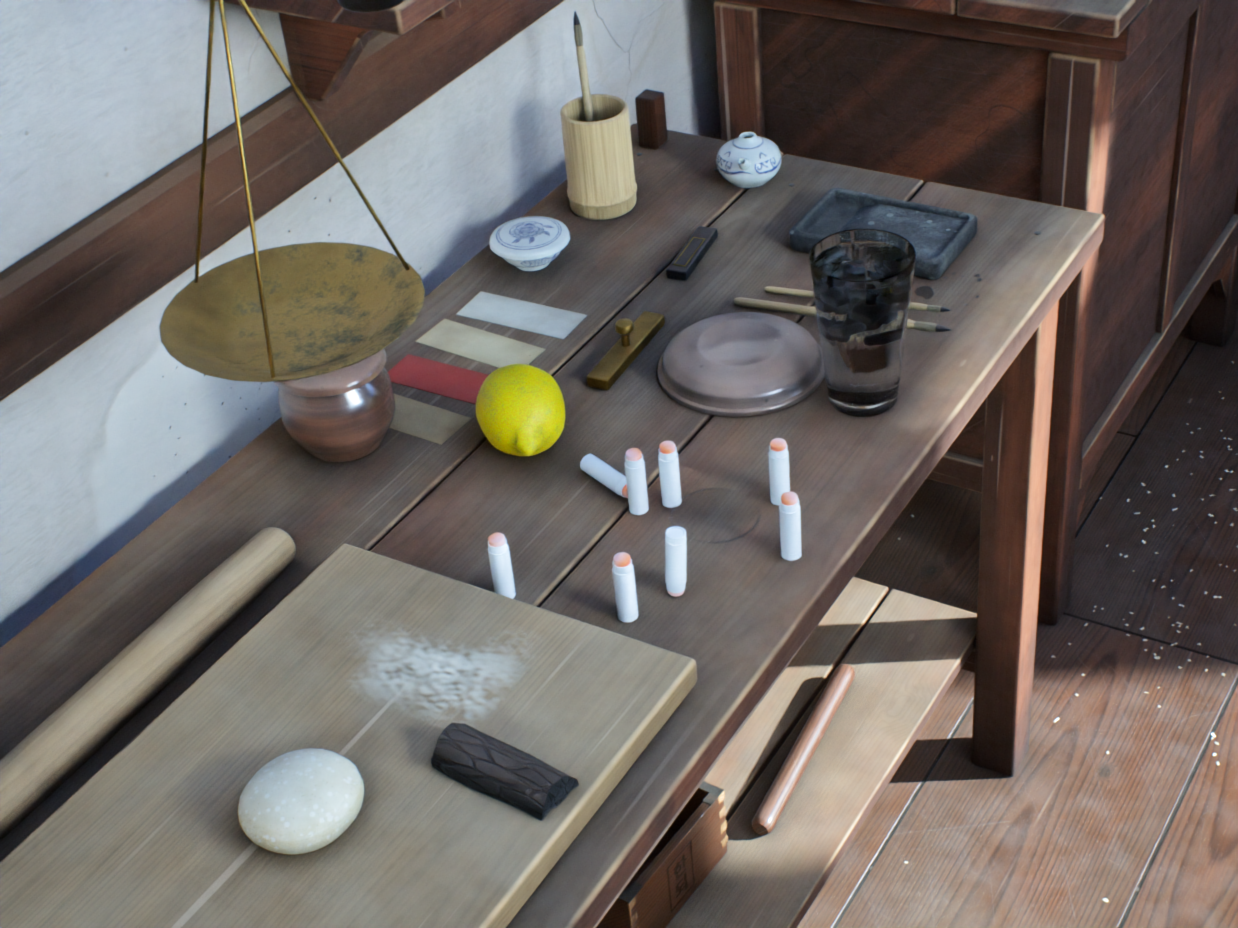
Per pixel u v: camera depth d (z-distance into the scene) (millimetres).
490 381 1623
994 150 2157
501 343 1790
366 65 1754
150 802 1291
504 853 1228
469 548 1544
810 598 1461
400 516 1588
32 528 1555
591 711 1328
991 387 1715
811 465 1598
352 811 1244
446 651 1391
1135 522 2660
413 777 1290
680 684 1349
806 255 1877
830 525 1531
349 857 1236
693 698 1382
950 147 2185
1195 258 2707
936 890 2161
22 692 1446
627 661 1366
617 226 1954
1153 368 2604
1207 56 2463
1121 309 2419
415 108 1861
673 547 1442
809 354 1694
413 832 1249
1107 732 2339
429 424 1691
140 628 1495
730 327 1730
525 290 1866
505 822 1250
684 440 1643
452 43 1861
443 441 1668
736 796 2031
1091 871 2167
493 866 1220
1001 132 2140
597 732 1311
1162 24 2193
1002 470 2030
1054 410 2302
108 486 1619
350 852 1240
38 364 1494
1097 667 2432
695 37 2320
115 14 1493
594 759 1290
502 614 1419
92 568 1628
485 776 1267
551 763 1290
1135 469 2757
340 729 1333
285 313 1331
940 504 2727
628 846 1273
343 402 1608
